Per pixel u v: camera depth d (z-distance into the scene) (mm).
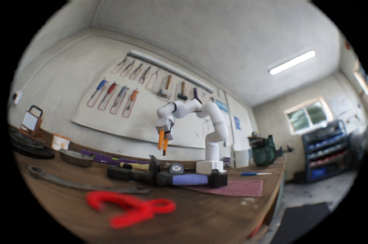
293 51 783
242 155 634
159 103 762
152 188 183
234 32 848
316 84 1070
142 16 601
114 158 392
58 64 245
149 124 646
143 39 956
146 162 487
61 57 251
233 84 1911
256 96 2216
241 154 637
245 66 1419
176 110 557
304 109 1443
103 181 138
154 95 760
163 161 607
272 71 1317
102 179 148
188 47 1180
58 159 106
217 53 1253
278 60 1095
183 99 893
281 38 673
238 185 199
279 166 329
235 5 416
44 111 181
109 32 649
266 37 771
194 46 1160
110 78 560
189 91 1053
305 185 598
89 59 473
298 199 373
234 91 2075
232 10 507
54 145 159
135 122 590
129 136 532
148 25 766
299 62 924
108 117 486
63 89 310
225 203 109
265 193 110
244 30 776
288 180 1105
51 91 229
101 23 479
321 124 910
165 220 60
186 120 865
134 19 618
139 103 655
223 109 1428
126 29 747
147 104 693
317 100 1126
